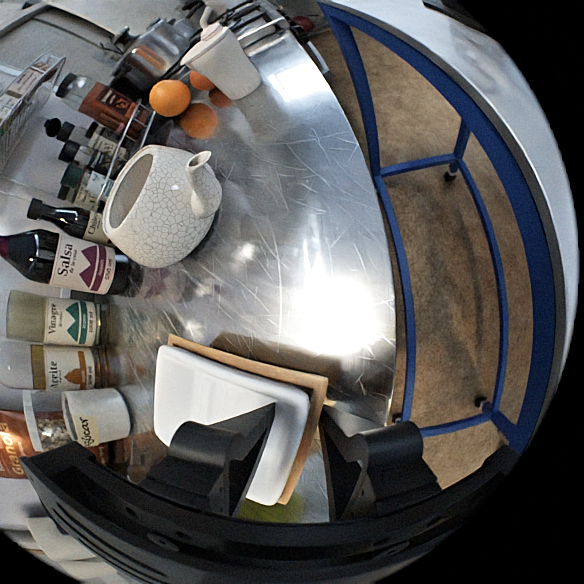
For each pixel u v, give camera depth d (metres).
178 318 0.209
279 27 0.220
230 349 0.164
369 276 0.112
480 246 0.472
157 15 0.563
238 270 0.175
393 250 0.769
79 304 0.291
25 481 0.116
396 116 0.783
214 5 0.396
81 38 0.334
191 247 0.181
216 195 0.147
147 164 0.211
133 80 0.361
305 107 0.164
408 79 0.693
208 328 0.182
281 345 0.139
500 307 0.291
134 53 0.282
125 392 0.255
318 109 0.154
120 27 0.406
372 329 0.104
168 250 0.172
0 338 0.215
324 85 0.153
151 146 0.161
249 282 0.166
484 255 0.454
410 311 0.538
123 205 0.224
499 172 0.052
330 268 0.129
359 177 0.125
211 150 0.238
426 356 0.575
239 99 0.232
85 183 0.350
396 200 0.782
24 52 0.179
